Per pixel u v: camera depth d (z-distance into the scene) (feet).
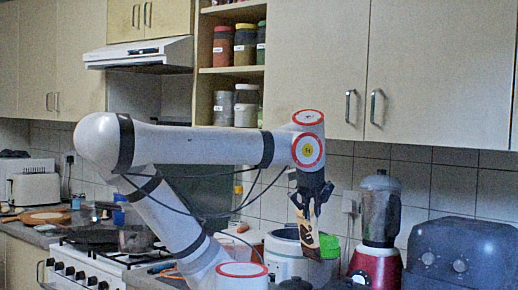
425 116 4.606
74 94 8.773
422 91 4.620
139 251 6.782
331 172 6.575
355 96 5.085
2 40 10.730
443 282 4.487
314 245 4.929
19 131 12.166
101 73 8.191
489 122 4.239
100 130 3.313
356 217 6.339
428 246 4.572
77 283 7.163
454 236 4.454
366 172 6.235
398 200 5.028
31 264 8.045
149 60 6.740
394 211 5.077
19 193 9.899
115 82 8.248
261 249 6.486
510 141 4.176
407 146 5.874
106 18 8.069
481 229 4.540
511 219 5.143
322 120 4.246
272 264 5.719
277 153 3.735
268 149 3.690
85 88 8.527
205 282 3.925
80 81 8.632
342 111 5.188
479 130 4.293
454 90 4.428
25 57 10.016
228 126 6.755
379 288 5.083
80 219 9.140
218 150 3.521
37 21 9.649
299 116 4.321
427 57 4.584
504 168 5.179
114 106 8.264
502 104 4.169
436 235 4.555
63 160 11.043
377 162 6.133
